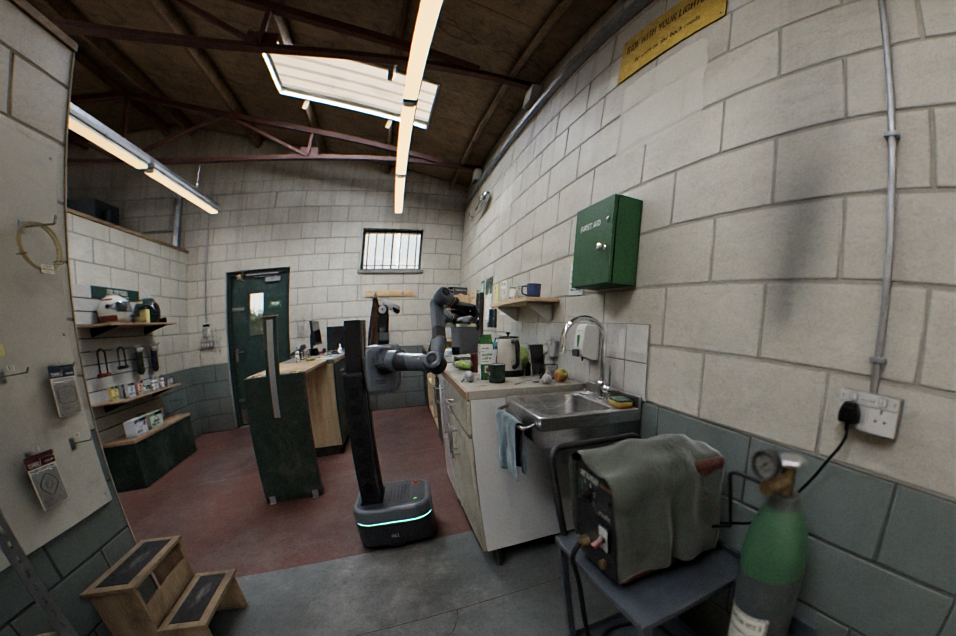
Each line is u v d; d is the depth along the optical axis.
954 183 0.591
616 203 1.277
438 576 1.517
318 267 3.201
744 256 1.039
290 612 0.965
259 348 2.899
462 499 1.967
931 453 0.733
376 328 3.920
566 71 1.719
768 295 0.999
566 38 1.674
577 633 1.225
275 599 0.983
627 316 1.508
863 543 0.875
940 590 0.732
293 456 1.755
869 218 0.753
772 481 0.664
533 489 1.759
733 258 1.070
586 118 1.644
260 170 2.131
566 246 1.886
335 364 2.525
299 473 1.802
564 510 1.911
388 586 1.351
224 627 0.701
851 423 0.807
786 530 0.689
